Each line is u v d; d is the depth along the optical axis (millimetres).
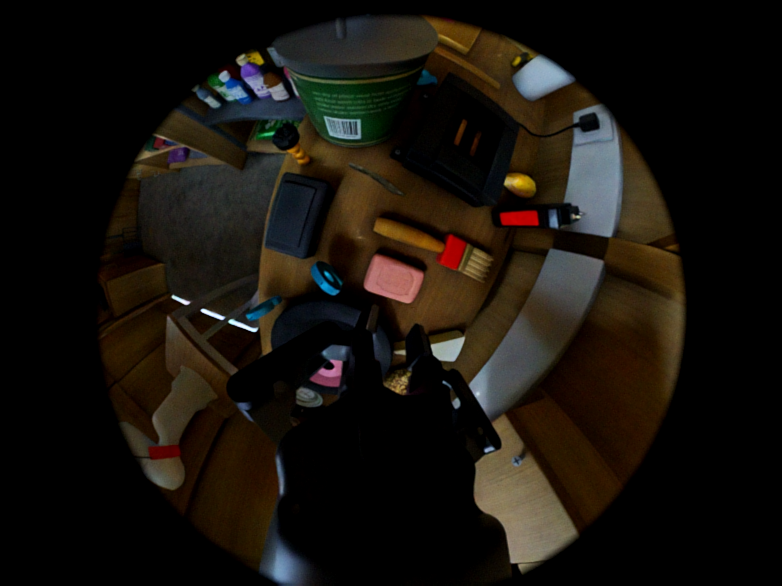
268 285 225
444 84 75
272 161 634
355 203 197
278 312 249
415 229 204
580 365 121
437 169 152
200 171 439
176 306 739
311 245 183
